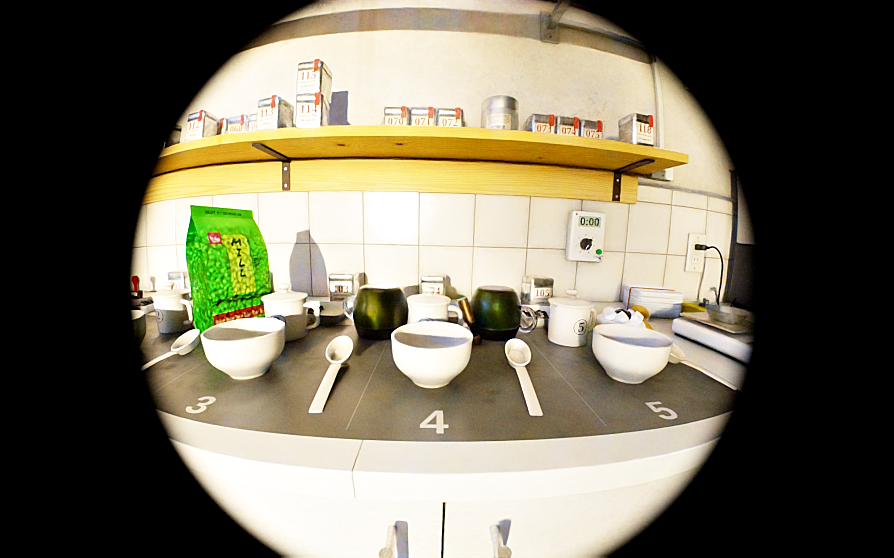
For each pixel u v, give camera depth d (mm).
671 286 784
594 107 697
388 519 221
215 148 554
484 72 675
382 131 541
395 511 219
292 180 695
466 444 220
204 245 385
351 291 656
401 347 286
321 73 530
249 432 215
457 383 319
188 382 277
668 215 745
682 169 731
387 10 634
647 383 314
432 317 419
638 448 207
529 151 617
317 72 527
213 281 397
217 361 272
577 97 691
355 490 190
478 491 192
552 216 738
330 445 211
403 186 708
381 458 202
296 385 299
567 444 218
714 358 375
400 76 671
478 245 746
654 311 607
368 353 395
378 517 220
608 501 226
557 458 203
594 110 698
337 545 227
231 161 673
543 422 249
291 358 366
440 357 277
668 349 287
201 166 676
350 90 674
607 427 237
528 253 754
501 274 762
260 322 358
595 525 232
